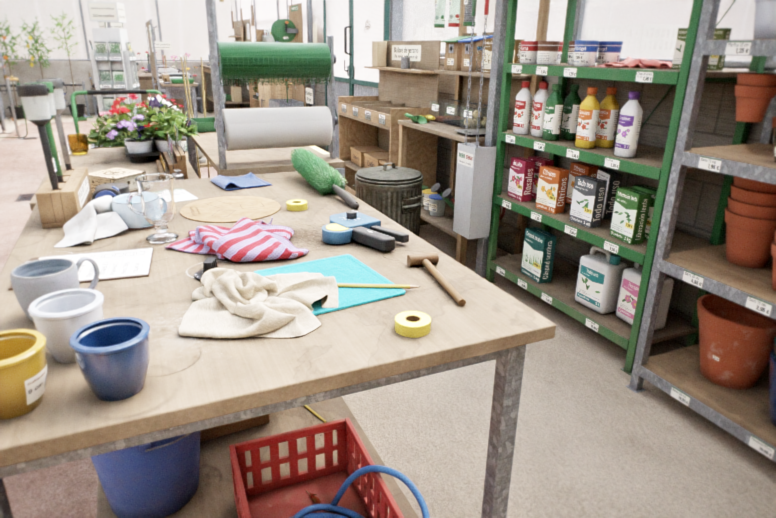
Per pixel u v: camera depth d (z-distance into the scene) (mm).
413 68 4268
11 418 650
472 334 858
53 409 667
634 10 2691
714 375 2054
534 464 1820
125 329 722
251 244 1135
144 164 2290
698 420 2051
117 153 2512
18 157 6555
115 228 1271
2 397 629
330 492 1405
